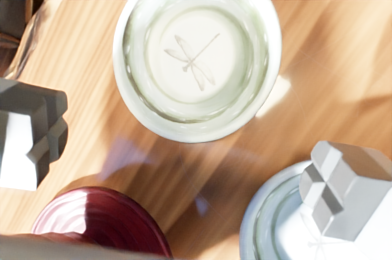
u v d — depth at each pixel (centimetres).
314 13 15.0
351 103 14.7
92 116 18.9
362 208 5.8
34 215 20.6
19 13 72.5
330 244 14.6
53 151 6.5
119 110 18.3
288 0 15.3
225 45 15.5
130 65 16.2
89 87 18.8
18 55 22.0
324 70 15.0
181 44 16.1
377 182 5.5
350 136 14.8
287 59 15.5
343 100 14.8
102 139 18.8
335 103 14.9
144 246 17.9
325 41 14.9
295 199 14.8
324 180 6.7
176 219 17.7
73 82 19.1
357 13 14.4
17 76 20.8
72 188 19.6
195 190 17.3
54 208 19.4
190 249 17.6
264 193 13.9
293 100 15.5
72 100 19.2
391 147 14.4
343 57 14.7
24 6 73.9
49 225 19.7
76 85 19.1
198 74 15.9
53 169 19.9
